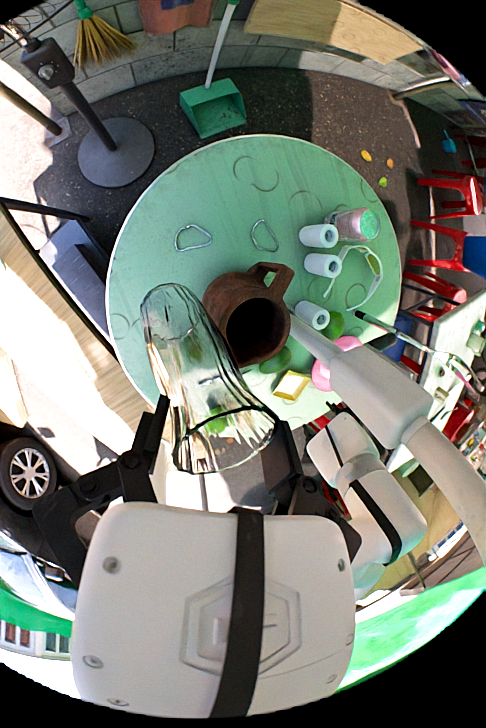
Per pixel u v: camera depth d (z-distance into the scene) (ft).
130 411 2.072
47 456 5.125
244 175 1.108
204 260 1.325
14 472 3.960
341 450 0.889
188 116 2.439
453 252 3.744
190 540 0.173
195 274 1.359
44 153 2.405
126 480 0.253
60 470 5.826
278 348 0.984
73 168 2.644
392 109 2.087
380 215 1.238
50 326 1.612
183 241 1.262
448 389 2.460
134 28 0.775
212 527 0.190
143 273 1.322
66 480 6.106
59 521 0.192
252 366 1.709
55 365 1.773
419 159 2.637
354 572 0.388
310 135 2.664
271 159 1.066
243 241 1.292
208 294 1.149
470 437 4.495
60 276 2.681
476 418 4.703
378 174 2.950
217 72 2.050
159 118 2.446
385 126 2.375
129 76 1.773
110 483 0.257
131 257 1.270
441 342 1.911
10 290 1.431
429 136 2.218
